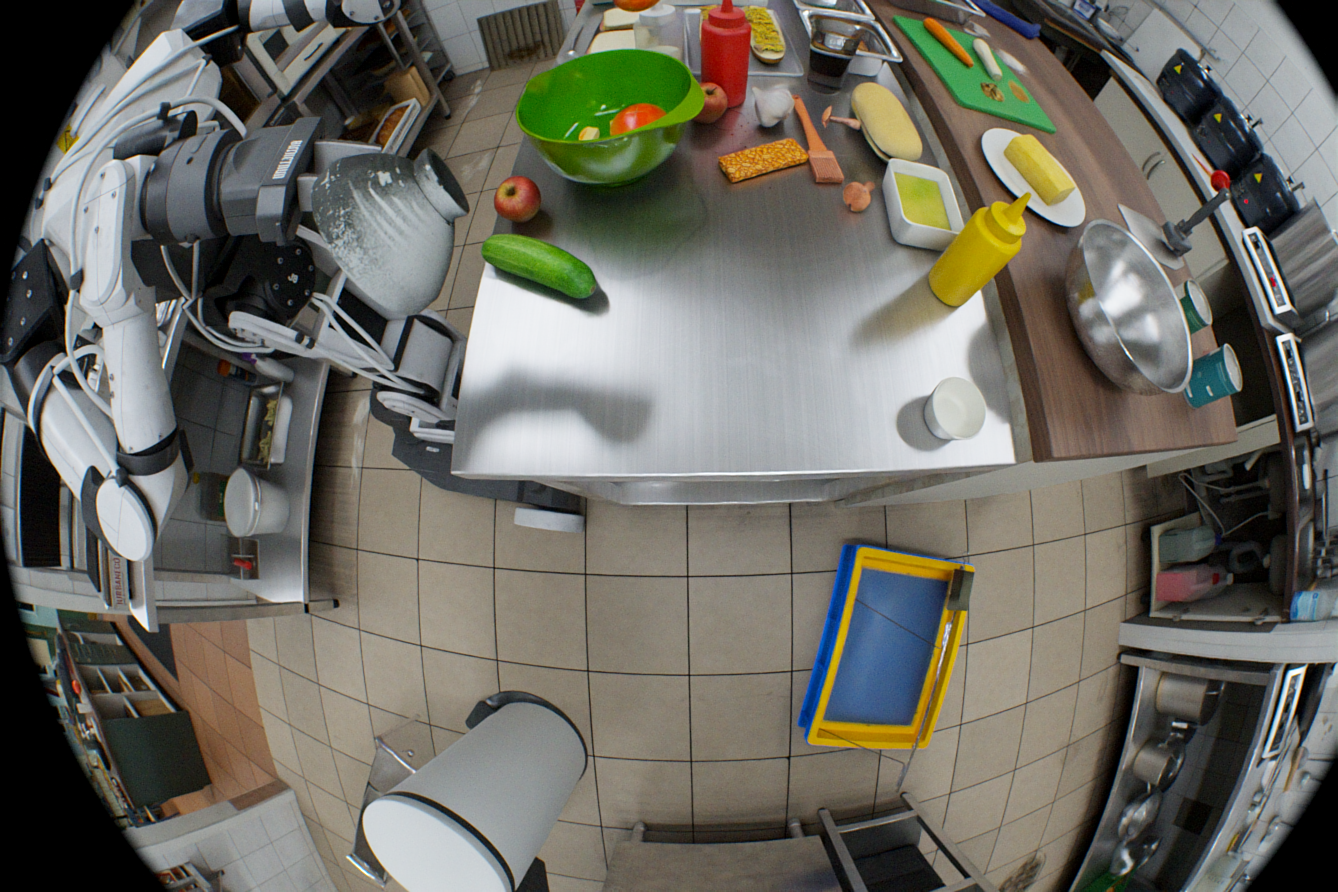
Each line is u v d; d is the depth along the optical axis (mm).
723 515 1281
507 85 1808
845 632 1062
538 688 1145
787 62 593
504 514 1275
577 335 462
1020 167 477
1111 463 547
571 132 514
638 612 1211
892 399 446
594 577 1234
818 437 436
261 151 154
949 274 434
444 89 1846
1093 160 531
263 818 611
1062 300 440
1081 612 1175
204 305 315
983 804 1000
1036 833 919
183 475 194
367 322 587
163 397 159
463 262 1499
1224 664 650
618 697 1145
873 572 1162
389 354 623
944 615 1127
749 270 482
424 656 1152
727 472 428
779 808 1046
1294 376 439
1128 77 791
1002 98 528
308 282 431
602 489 882
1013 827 948
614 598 1220
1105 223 363
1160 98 800
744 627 1202
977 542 1254
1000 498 1288
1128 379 338
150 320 133
